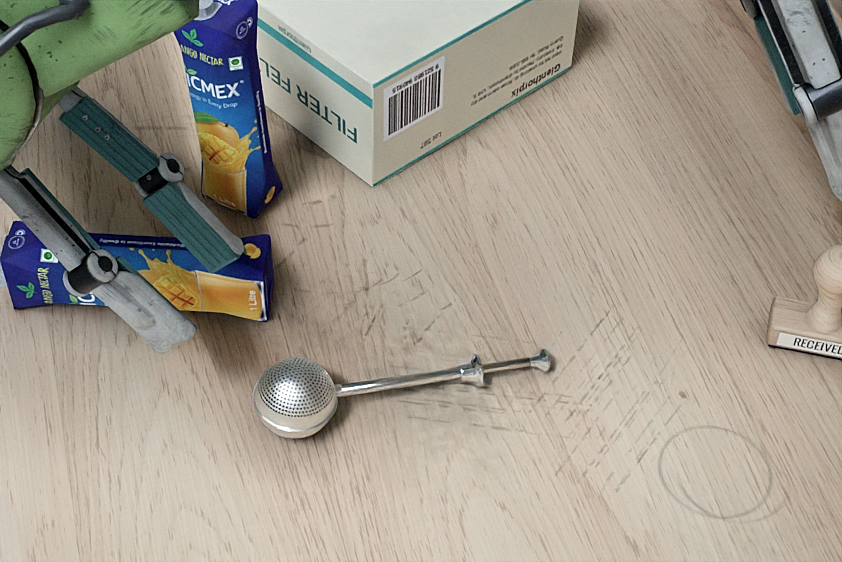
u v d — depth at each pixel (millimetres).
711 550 753
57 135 978
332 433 802
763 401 825
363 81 886
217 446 794
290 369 774
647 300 880
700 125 1000
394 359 842
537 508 769
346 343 850
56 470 780
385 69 890
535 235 918
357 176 955
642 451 798
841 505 775
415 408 816
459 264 898
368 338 853
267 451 792
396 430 805
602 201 942
